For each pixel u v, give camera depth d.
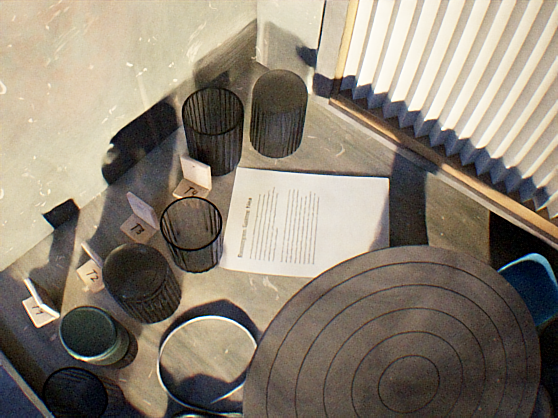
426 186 0.582
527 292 0.433
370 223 0.552
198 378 0.423
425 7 0.457
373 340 0.343
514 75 0.413
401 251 0.406
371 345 0.339
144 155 0.651
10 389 1.022
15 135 0.447
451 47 0.464
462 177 0.525
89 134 0.537
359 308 0.369
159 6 0.528
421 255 0.399
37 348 0.445
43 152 0.490
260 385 0.323
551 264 0.456
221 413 0.387
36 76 0.436
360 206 0.572
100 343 0.366
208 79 0.685
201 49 0.634
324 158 0.632
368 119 0.605
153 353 0.447
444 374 0.302
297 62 0.696
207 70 0.671
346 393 0.307
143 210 0.540
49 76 0.449
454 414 0.268
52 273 0.522
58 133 0.495
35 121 0.460
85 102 0.507
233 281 0.513
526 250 0.482
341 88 0.625
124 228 0.564
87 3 0.445
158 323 0.476
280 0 0.649
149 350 0.450
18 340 0.450
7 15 0.380
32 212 0.519
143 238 0.554
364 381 0.314
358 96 0.611
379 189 0.587
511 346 0.305
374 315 0.361
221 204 0.592
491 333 0.321
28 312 0.475
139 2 0.500
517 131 0.448
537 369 0.276
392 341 0.339
